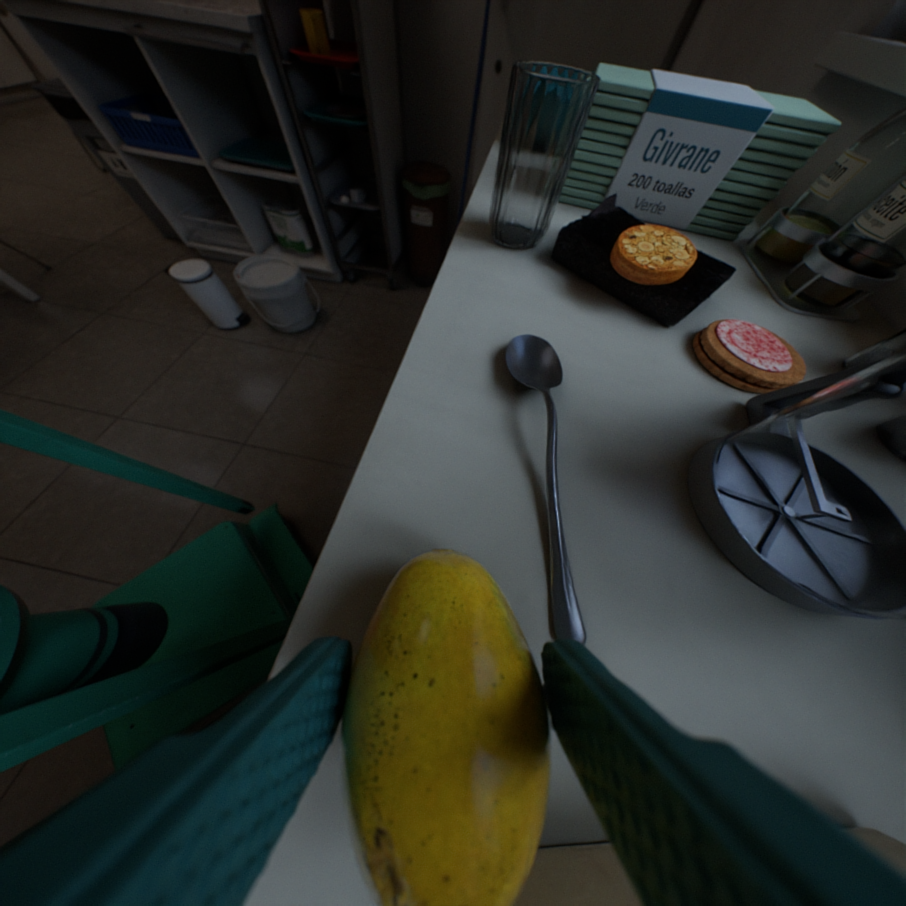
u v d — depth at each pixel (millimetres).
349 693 66
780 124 232
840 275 219
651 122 250
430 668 58
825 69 349
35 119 2542
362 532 123
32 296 1389
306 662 62
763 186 264
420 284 1728
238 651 375
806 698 106
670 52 758
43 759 659
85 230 1739
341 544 120
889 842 83
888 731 103
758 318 232
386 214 1339
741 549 122
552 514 127
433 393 166
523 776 53
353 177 1458
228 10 854
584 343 199
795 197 351
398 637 64
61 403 1128
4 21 2540
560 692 66
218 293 1271
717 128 242
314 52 944
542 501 137
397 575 82
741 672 108
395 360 1390
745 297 248
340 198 1363
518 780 52
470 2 1025
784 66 409
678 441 162
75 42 1066
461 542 124
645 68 777
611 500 140
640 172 278
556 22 741
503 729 55
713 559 129
